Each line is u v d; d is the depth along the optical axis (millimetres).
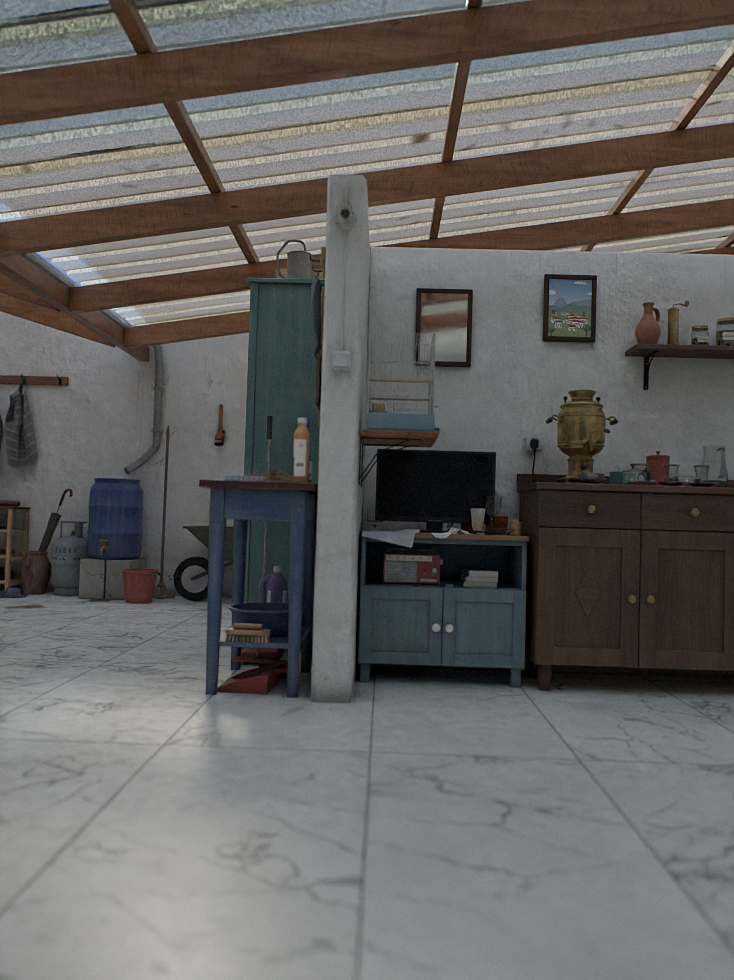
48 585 6340
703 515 3114
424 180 3699
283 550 3806
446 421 3615
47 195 3651
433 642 3178
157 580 6322
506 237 4716
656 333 3471
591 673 3543
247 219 3719
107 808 1768
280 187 3712
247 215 3710
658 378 3603
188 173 3614
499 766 2157
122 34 2585
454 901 1385
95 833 1630
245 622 3035
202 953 1198
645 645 3101
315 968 1167
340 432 2868
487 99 3321
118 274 4811
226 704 2765
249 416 3823
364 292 3060
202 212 3715
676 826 1763
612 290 3622
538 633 3111
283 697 2897
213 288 4740
